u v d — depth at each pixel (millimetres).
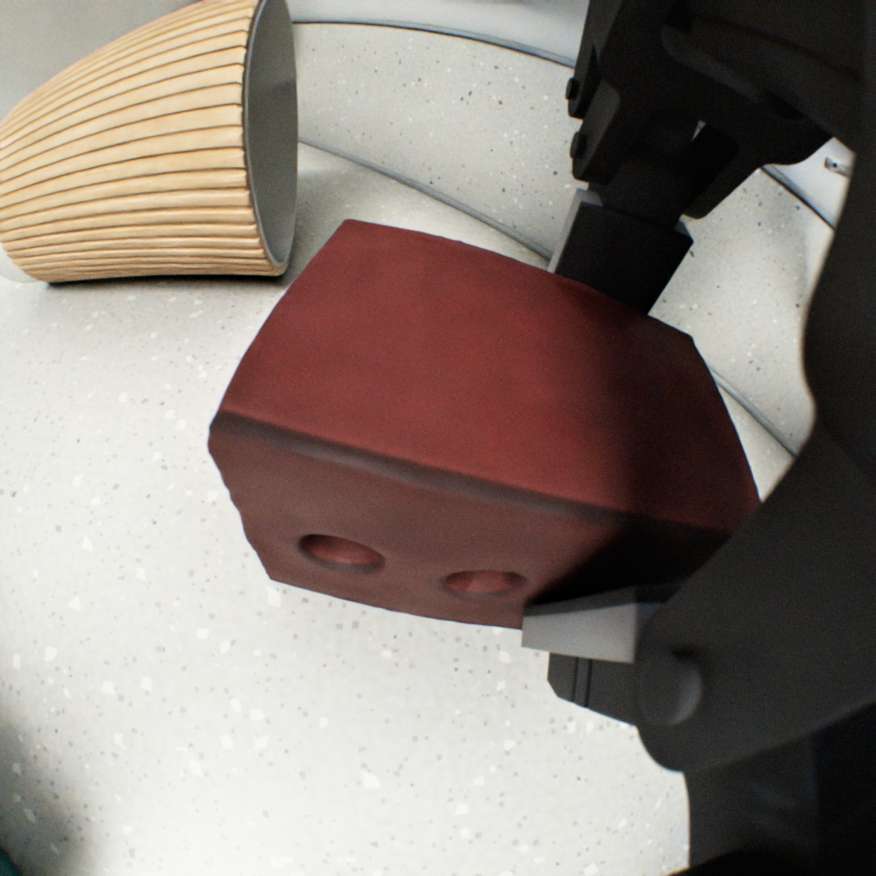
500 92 153
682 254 58
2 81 51
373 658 68
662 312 172
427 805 51
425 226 182
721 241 134
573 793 55
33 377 79
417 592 62
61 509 64
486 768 58
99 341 94
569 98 56
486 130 171
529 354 51
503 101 156
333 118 219
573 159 57
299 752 53
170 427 85
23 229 63
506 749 61
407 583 59
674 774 59
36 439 70
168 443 83
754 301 138
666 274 63
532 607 54
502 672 71
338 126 221
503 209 195
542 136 157
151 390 90
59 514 63
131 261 88
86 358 89
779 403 151
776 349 140
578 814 52
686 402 55
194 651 58
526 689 70
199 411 90
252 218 81
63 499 65
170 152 62
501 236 197
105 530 66
